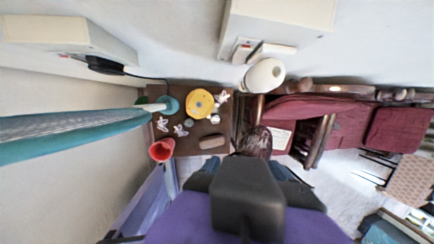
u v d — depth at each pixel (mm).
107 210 607
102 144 593
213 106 487
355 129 941
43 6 90
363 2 82
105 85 614
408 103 835
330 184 1834
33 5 88
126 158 774
